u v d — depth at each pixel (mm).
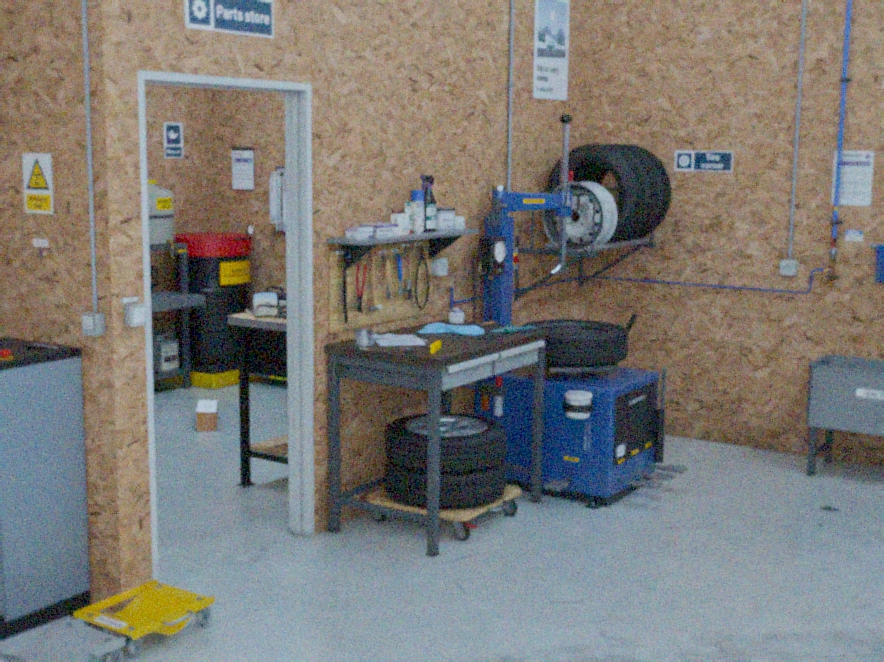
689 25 6909
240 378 6049
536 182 6818
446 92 5931
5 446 4094
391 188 5611
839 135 6470
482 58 6189
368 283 5501
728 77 6821
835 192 6521
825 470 6543
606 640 4256
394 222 5431
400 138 5633
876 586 4811
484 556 5115
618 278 7338
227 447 6905
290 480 5360
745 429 7038
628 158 6588
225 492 6014
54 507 4299
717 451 6929
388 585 4766
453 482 5312
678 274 7146
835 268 6626
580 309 7470
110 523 4387
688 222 7068
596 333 5896
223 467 6478
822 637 4302
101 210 4195
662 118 7074
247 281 8754
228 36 4594
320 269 5216
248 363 6051
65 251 4330
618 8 7138
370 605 4557
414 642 4222
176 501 5854
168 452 6780
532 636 4285
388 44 5480
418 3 5651
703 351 7121
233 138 8986
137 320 4277
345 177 5303
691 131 6985
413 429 5510
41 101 4297
